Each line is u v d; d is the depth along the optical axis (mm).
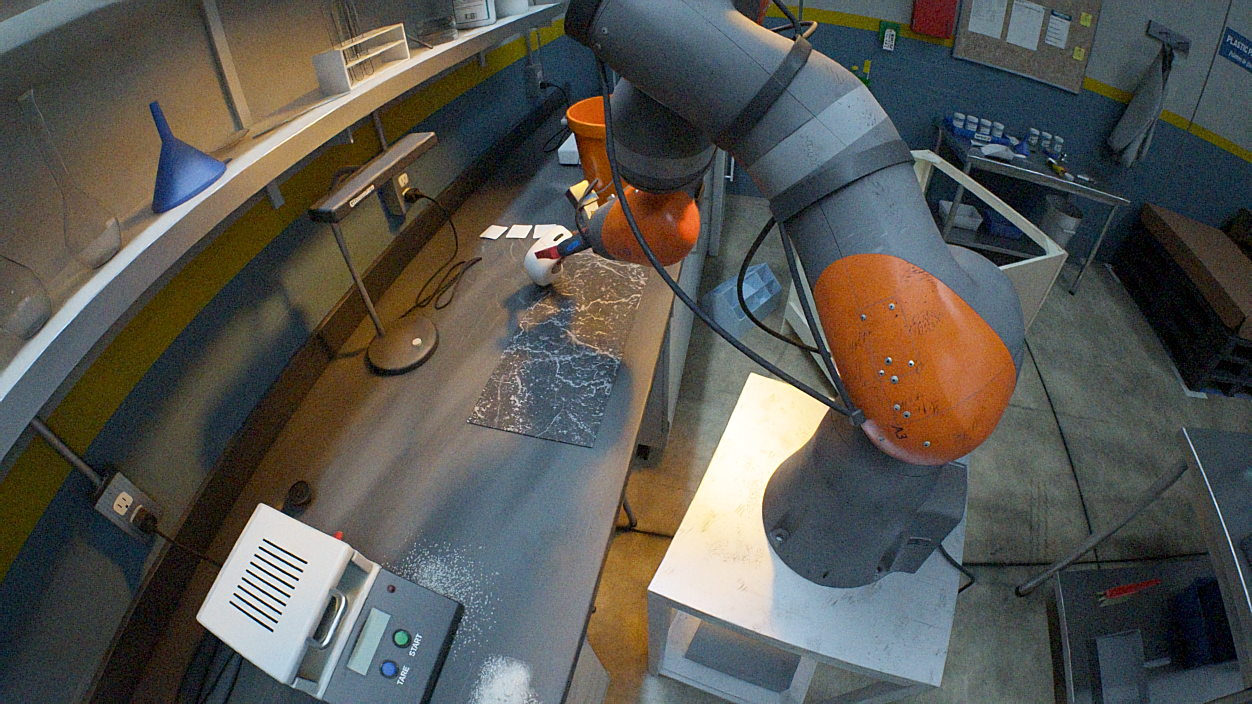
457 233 1295
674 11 321
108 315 295
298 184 814
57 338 243
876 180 334
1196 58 1394
